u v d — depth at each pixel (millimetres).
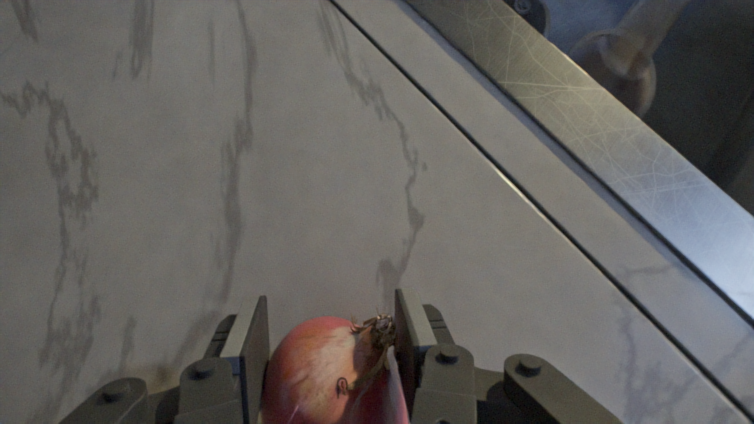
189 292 186
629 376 181
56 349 176
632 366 183
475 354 182
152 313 182
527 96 226
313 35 237
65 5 237
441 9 244
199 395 98
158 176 204
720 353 186
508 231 202
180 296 185
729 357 186
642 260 199
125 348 177
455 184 209
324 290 189
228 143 212
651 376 182
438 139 217
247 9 241
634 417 176
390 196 205
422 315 132
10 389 170
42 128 210
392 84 228
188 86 222
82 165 204
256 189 204
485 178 211
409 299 141
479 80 231
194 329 181
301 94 223
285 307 185
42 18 233
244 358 114
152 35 232
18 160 204
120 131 211
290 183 206
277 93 223
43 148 207
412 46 237
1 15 233
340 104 222
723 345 187
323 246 195
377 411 132
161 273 188
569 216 206
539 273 195
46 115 213
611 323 189
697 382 182
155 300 184
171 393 108
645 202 208
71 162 205
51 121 212
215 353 123
